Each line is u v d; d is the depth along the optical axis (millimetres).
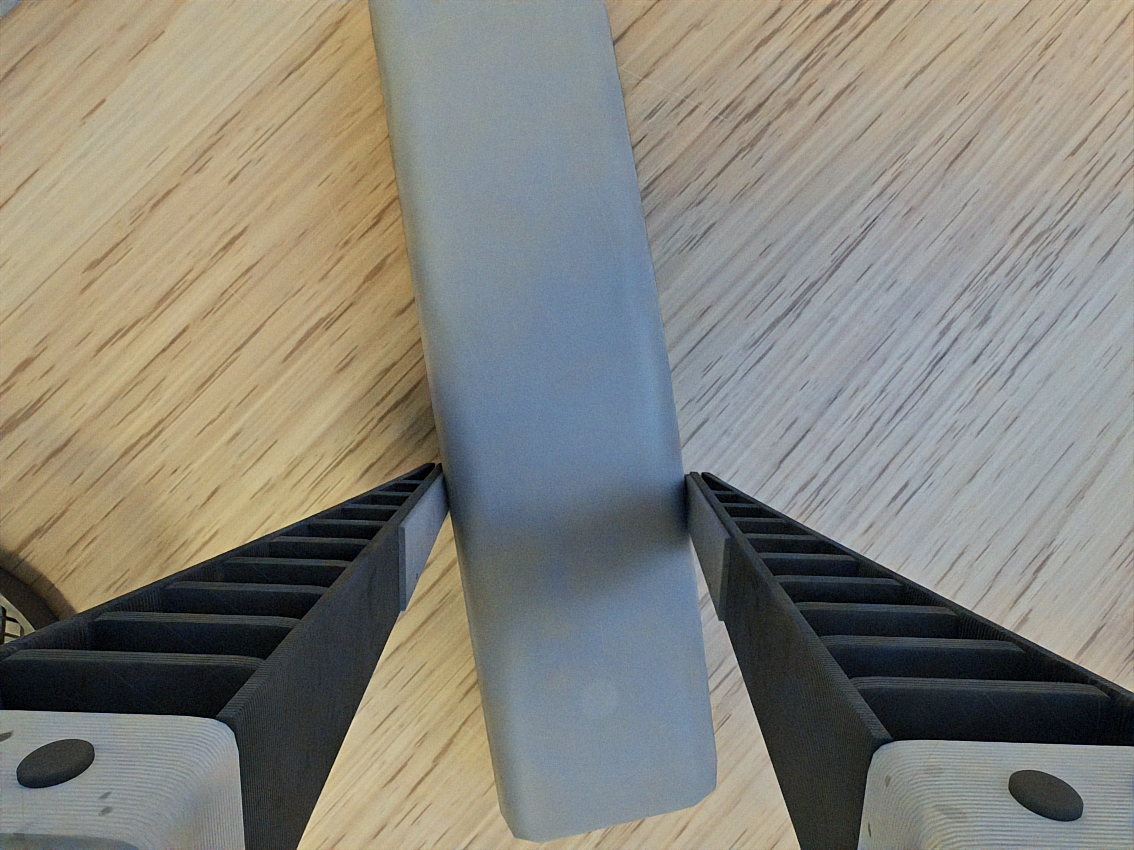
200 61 162
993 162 190
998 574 193
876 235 186
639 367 138
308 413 167
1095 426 196
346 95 166
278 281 165
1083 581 196
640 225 141
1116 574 198
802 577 93
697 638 147
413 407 170
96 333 160
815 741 70
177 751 53
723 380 181
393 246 168
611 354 137
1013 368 192
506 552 137
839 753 64
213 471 164
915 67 186
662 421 140
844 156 184
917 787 53
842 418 185
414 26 137
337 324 167
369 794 171
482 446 134
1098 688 68
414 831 172
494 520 136
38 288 158
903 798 53
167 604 83
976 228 189
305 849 169
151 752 53
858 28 184
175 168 161
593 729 144
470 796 174
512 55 139
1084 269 194
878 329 186
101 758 52
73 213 159
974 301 190
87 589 161
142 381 161
